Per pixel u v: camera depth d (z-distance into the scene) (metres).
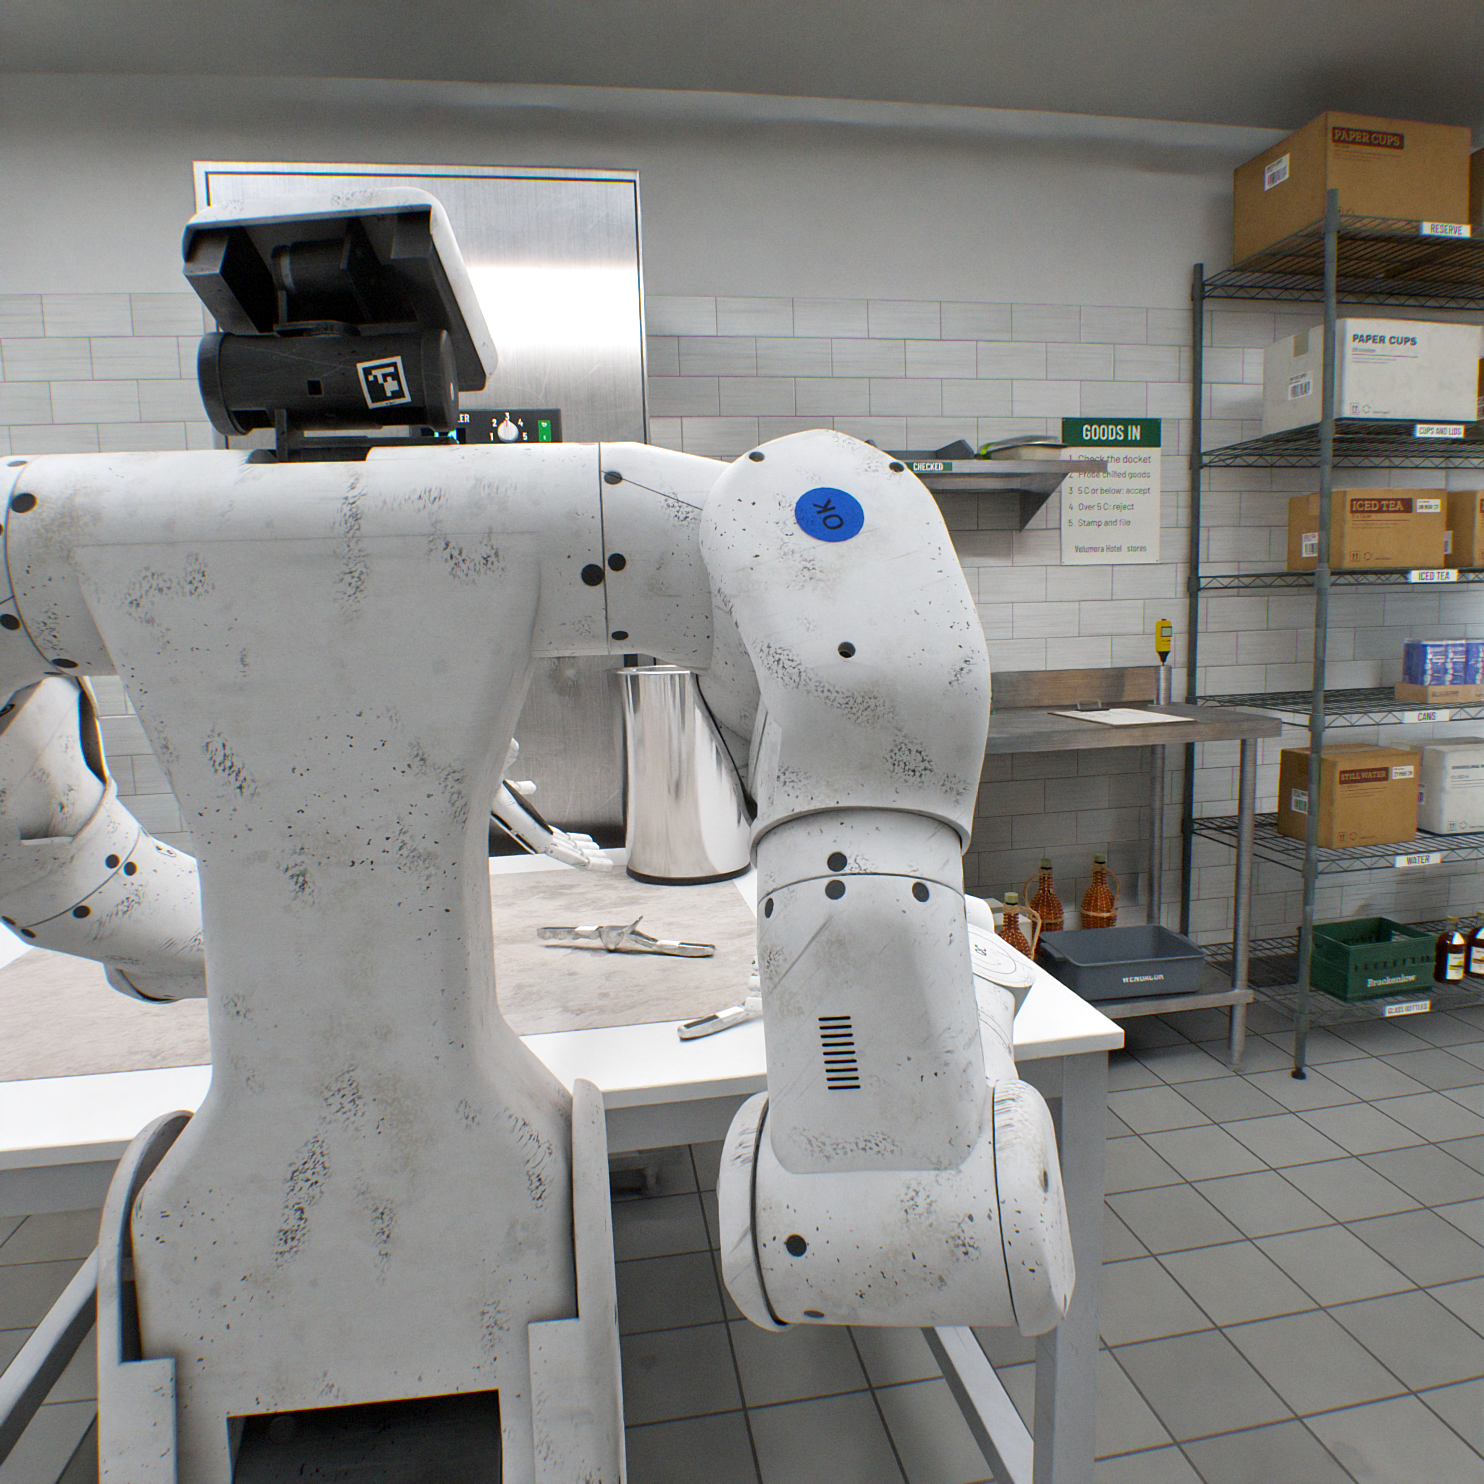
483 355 0.519
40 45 2.117
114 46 2.143
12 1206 0.793
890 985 0.370
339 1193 0.429
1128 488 2.786
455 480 0.440
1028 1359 1.590
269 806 0.424
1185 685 2.901
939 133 2.586
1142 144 2.678
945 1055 0.367
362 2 2.043
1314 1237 1.860
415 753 0.432
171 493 0.423
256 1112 0.425
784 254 2.560
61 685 0.544
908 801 0.393
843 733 0.391
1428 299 2.879
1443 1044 2.630
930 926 0.376
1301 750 2.623
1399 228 2.250
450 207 1.683
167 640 0.418
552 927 1.234
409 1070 0.433
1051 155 2.641
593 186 1.717
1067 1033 0.941
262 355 0.451
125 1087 0.882
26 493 0.417
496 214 1.697
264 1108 0.425
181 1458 0.421
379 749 0.430
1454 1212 1.910
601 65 2.337
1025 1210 0.345
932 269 2.628
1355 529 2.395
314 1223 0.428
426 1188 0.434
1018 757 2.842
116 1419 0.405
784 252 2.560
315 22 2.105
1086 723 2.404
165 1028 1.007
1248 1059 2.600
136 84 2.264
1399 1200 1.959
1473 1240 1.822
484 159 2.413
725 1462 1.412
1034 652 2.810
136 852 0.562
